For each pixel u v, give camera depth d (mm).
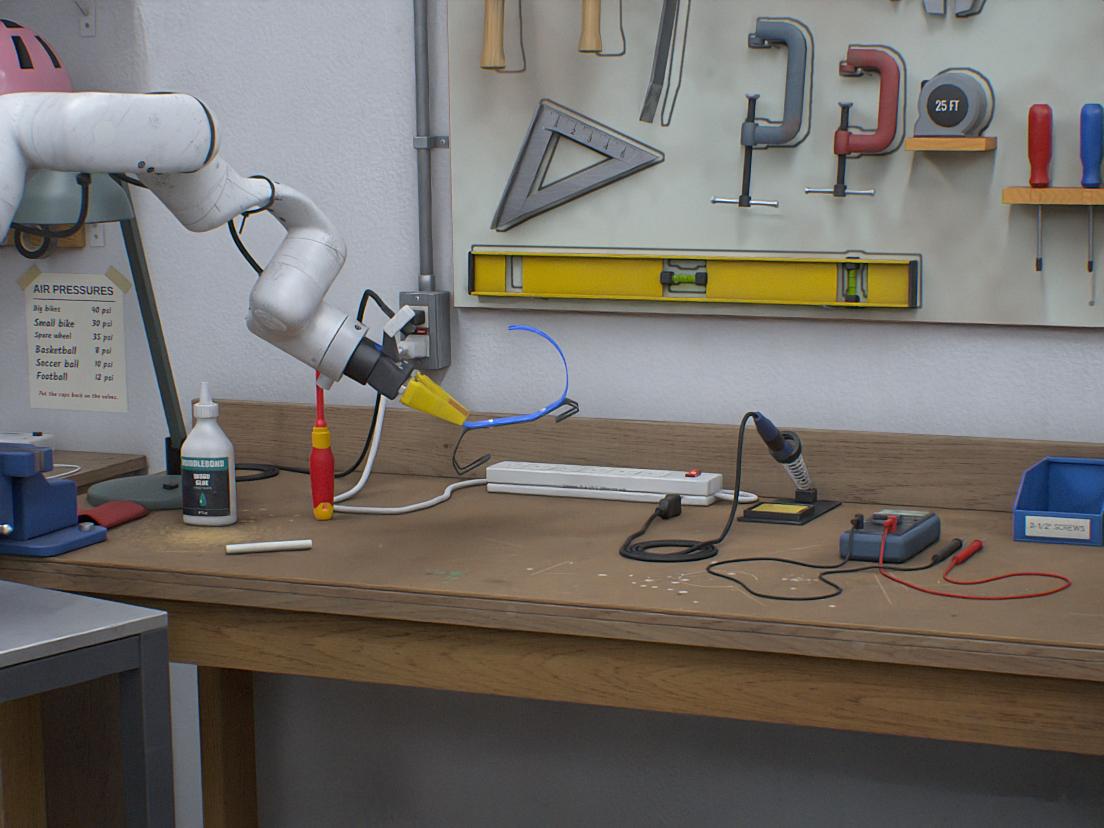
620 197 3360
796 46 3211
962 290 3188
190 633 3002
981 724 2618
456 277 3476
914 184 3194
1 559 3039
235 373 3663
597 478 3315
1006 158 3142
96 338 3752
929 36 3161
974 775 3289
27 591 2837
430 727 3612
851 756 3356
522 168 3393
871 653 2603
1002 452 3179
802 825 3398
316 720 3688
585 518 3196
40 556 3010
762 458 3311
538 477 3350
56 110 2718
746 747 3416
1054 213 3127
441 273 3505
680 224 3331
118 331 3735
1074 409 3169
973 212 3169
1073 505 3140
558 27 3363
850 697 2673
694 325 3362
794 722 2703
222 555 3005
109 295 3732
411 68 3480
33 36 3533
